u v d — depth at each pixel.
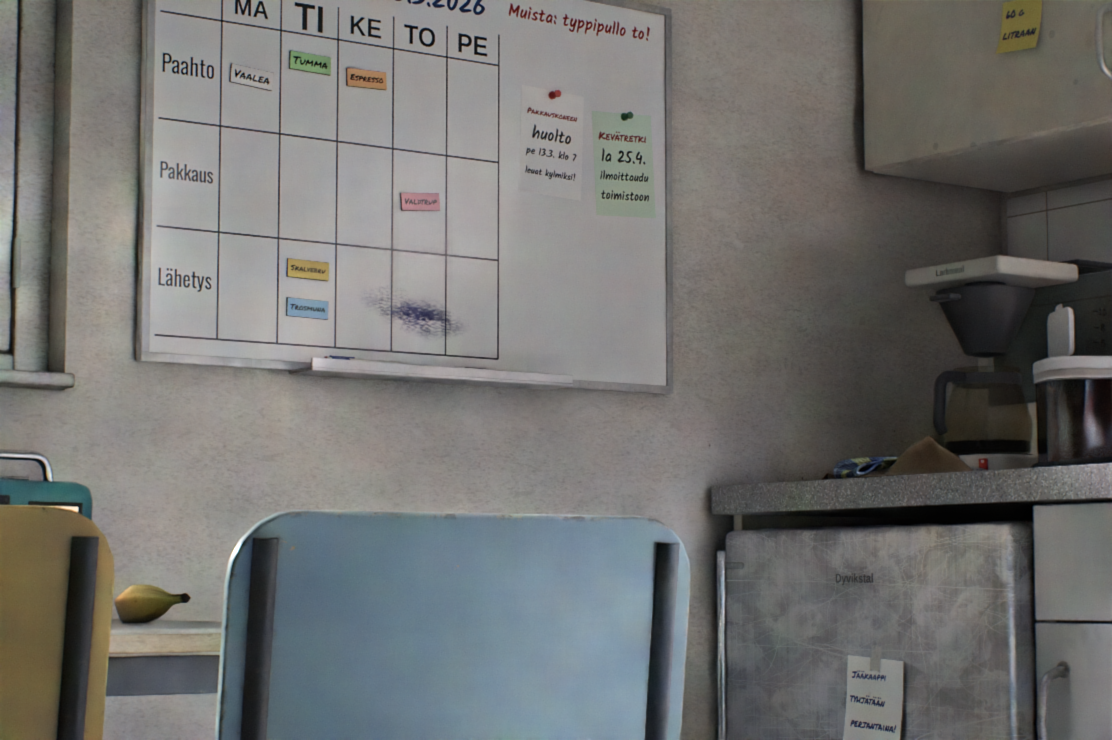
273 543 1.515
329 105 2.892
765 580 3.097
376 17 2.944
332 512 1.548
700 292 3.244
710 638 3.204
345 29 2.915
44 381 2.613
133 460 2.708
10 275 2.690
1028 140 3.184
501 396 3.027
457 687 1.603
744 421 3.273
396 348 2.921
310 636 1.542
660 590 1.685
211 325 2.768
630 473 3.144
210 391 2.775
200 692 2.027
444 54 3.002
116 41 2.739
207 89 2.791
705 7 3.293
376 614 1.567
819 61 3.417
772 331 3.318
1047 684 2.673
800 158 3.378
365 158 2.917
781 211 3.348
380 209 2.924
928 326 3.507
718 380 3.251
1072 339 2.968
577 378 3.087
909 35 3.358
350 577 1.556
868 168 3.415
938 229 3.537
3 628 1.442
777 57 3.368
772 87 3.357
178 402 2.749
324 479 2.859
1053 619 2.718
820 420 3.360
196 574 2.744
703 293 3.247
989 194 3.611
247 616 1.517
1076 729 2.678
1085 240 3.468
